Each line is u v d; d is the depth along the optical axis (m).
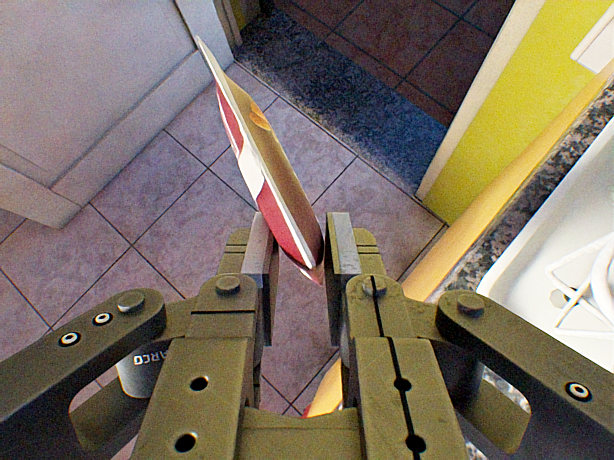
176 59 1.172
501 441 0.076
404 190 1.202
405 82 1.293
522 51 0.549
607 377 0.064
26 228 1.270
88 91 1.011
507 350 0.070
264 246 0.104
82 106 1.027
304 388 1.085
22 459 0.061
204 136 1.302
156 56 1.103
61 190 1.146
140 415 0.081
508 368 0.068
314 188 1.227
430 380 0.057
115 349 0.071
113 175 1.272
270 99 1.317
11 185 1.008
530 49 0.538
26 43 0.823
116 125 1.153
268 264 0.096
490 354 0.071
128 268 1.210
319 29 1.371
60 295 1.206
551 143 0.355
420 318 0.085
